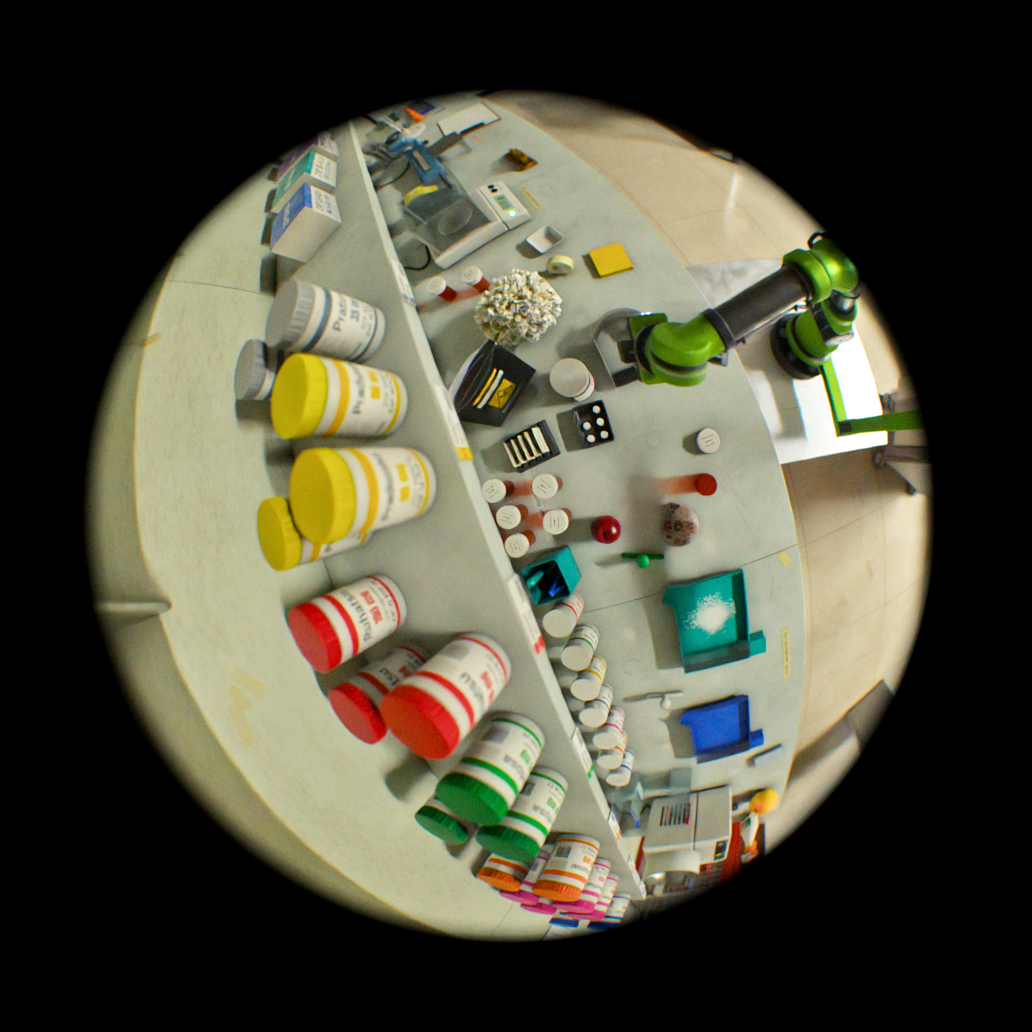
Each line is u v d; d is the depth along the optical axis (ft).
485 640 0.863
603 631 2.243
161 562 0.581
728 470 1.724
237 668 0.714
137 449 0.535
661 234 3.626
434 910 0.644
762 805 1.485
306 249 0.939
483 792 0.600
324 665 0.723
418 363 0.836
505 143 1.712
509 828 0.641
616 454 2.017
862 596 3.083
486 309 1.799
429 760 1.166
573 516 2.206
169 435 0.666
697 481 1.824
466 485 0.834
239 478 0.930
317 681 0.961
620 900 0.835
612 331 1.867
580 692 2.026
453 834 0.702
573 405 2.075
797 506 3.634
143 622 0.461
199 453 0.783
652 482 1.949
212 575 0.748
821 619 3.545
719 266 1.769
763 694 1.741
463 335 2.308
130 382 0.478
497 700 0.921
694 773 2.045
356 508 0.624
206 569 0.733
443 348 2.398
